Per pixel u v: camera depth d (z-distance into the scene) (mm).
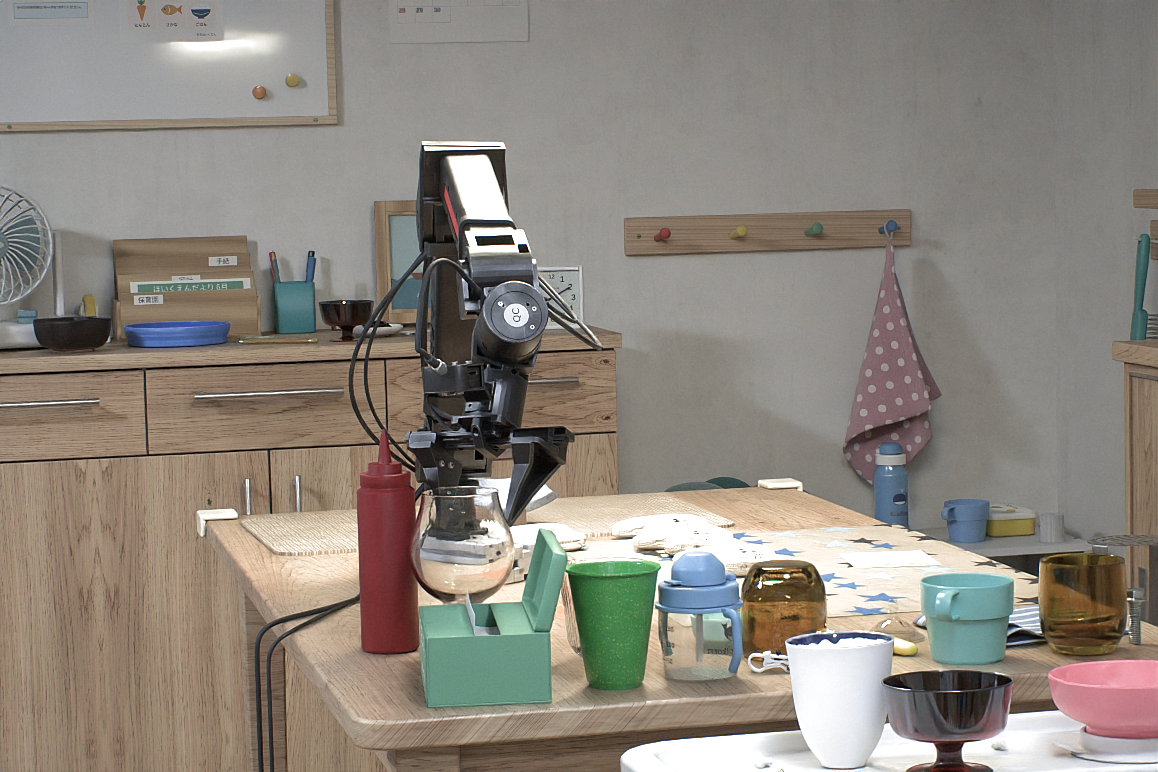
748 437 5177
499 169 2847
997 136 5245
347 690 2401
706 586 2393
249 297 4806
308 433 4568
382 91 4962
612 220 5082
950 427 5270
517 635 2319
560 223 5059
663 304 5117
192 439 4524
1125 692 1962
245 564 3151
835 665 1968
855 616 2709
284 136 4928
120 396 4491
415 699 2354
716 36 5100
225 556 3299
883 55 5178
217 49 4879
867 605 2766
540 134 5037
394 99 4969
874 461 5159
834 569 3002
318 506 4582
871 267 5207
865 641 2034
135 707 4538
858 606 2761
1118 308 5019
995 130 5243
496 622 2382
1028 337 5293
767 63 5127
